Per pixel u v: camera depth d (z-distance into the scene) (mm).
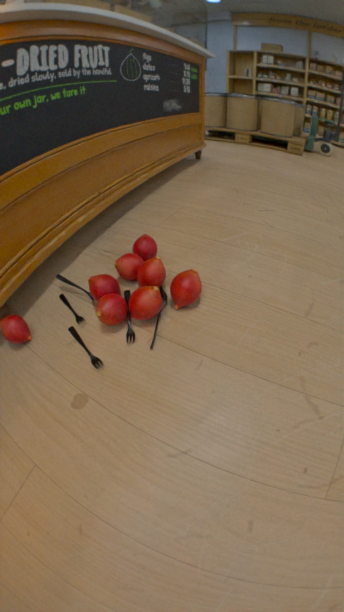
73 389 418
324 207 997
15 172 379
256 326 530
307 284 624
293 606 111
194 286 525
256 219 861
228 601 142
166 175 1225
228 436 371
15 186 394
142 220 853
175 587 167
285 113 1642
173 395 423
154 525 257
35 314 546
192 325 532
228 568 198
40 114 360
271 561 201
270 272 654
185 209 909
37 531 201
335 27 1336
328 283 630
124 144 724
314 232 820
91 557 192
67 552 187
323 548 201
